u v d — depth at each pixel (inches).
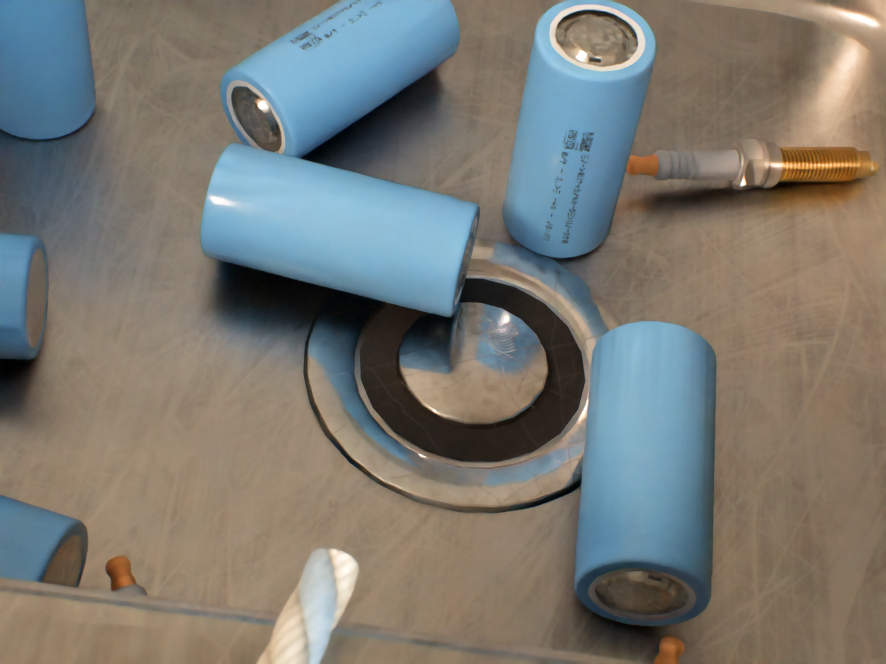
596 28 15.86
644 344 15.36
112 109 18.42
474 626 14.76
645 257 17.77
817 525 15.79
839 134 19.26
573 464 15.90
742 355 17.03
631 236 17.95
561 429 16.20
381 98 18.21
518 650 6.02
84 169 17.81
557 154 16.33
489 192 18.17
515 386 16.35
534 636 14.75
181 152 18.11
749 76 19.76
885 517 15.92
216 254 16.49
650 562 13.88
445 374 16.35
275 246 16.16
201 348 16.44
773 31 20.32
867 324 17.46
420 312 16.98
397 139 18.56
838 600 15.29
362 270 16.10
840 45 20.26
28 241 15.54
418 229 15.96
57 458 15.47
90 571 14.76
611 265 17.65
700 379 15.29
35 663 5.72
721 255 17.89
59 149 17.96
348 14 17.94
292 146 17.42
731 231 18.13
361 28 17.84
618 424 14.88
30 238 15.61
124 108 18.45
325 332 16.64
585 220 17.12
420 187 18.12
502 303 17.15
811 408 16.68
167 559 14.90
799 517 15.83
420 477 15.64
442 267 15.94
